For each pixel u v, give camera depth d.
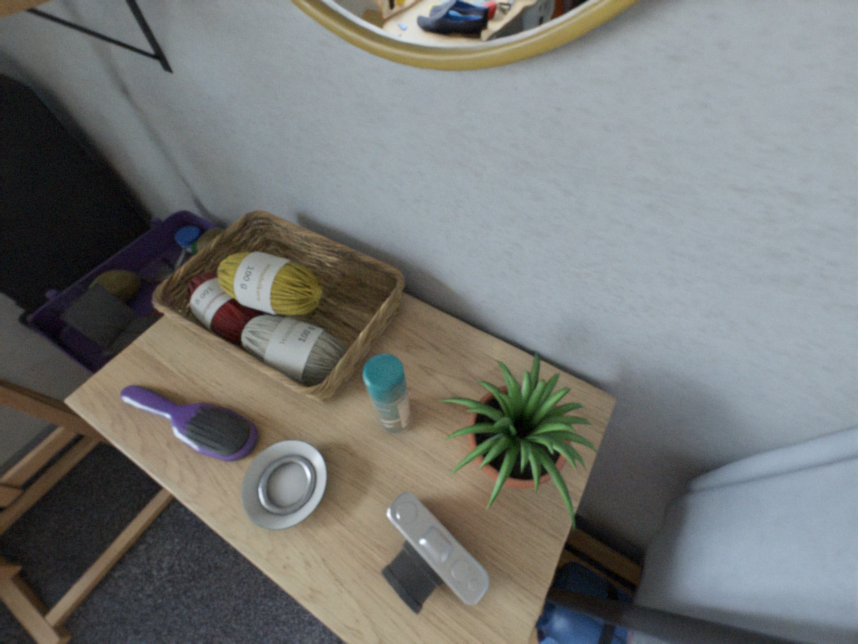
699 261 0.364
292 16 0.403
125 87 0.707
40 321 0.789
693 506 0.558
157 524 1.282
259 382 0.590
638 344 0.492
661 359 0.490
